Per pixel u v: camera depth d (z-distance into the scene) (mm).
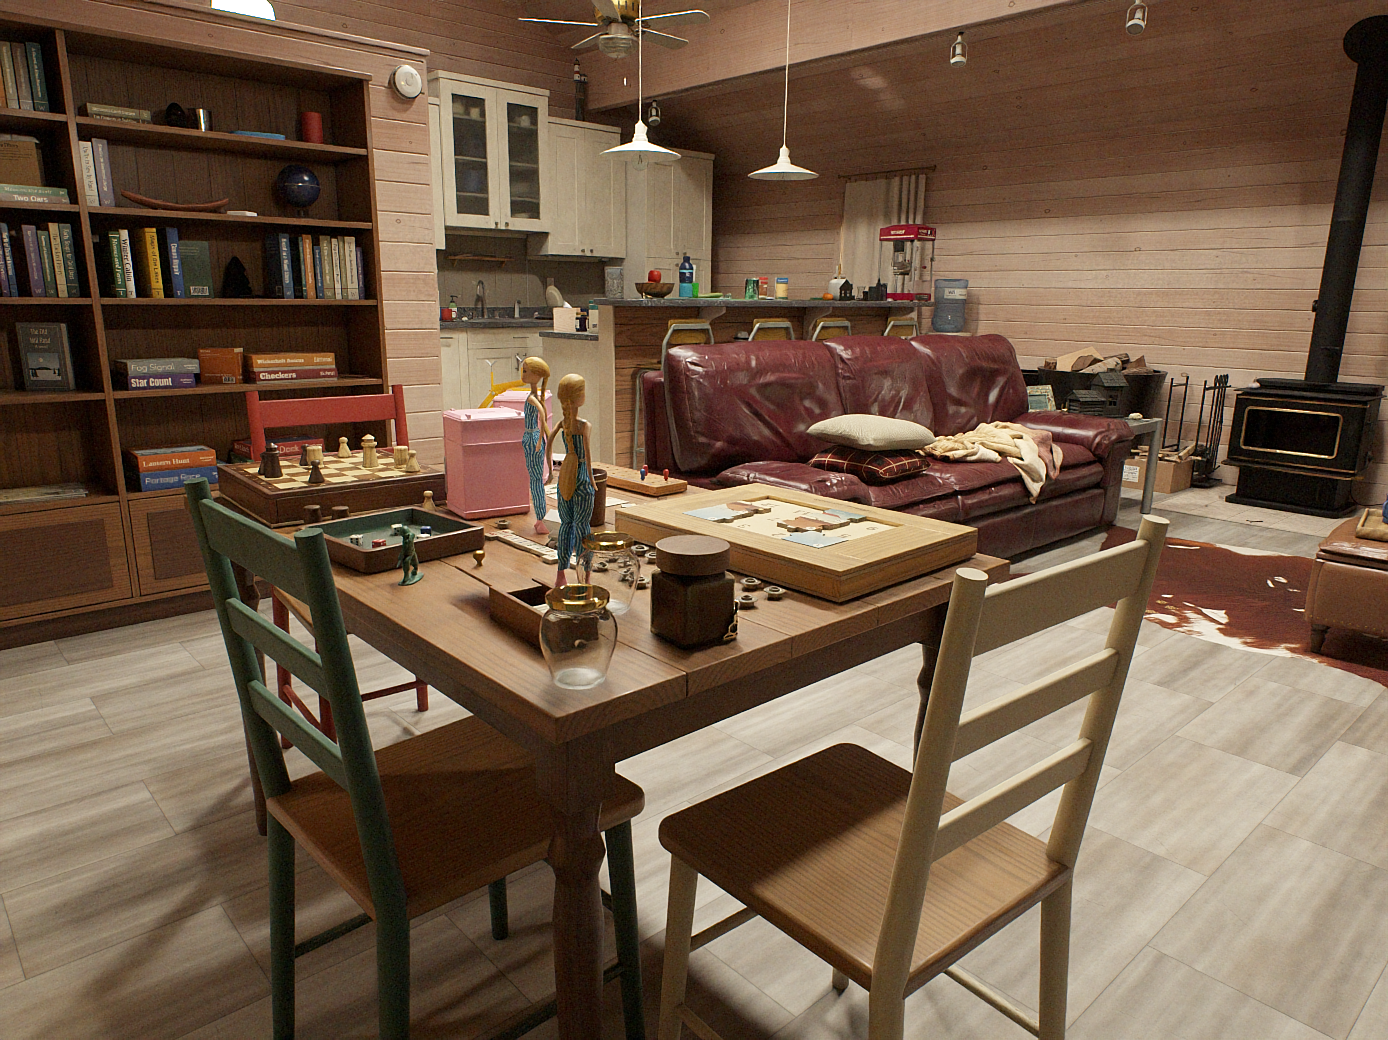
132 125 2920
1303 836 2031
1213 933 1715
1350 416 4852
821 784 1349
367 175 3450
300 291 3427
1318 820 2094
